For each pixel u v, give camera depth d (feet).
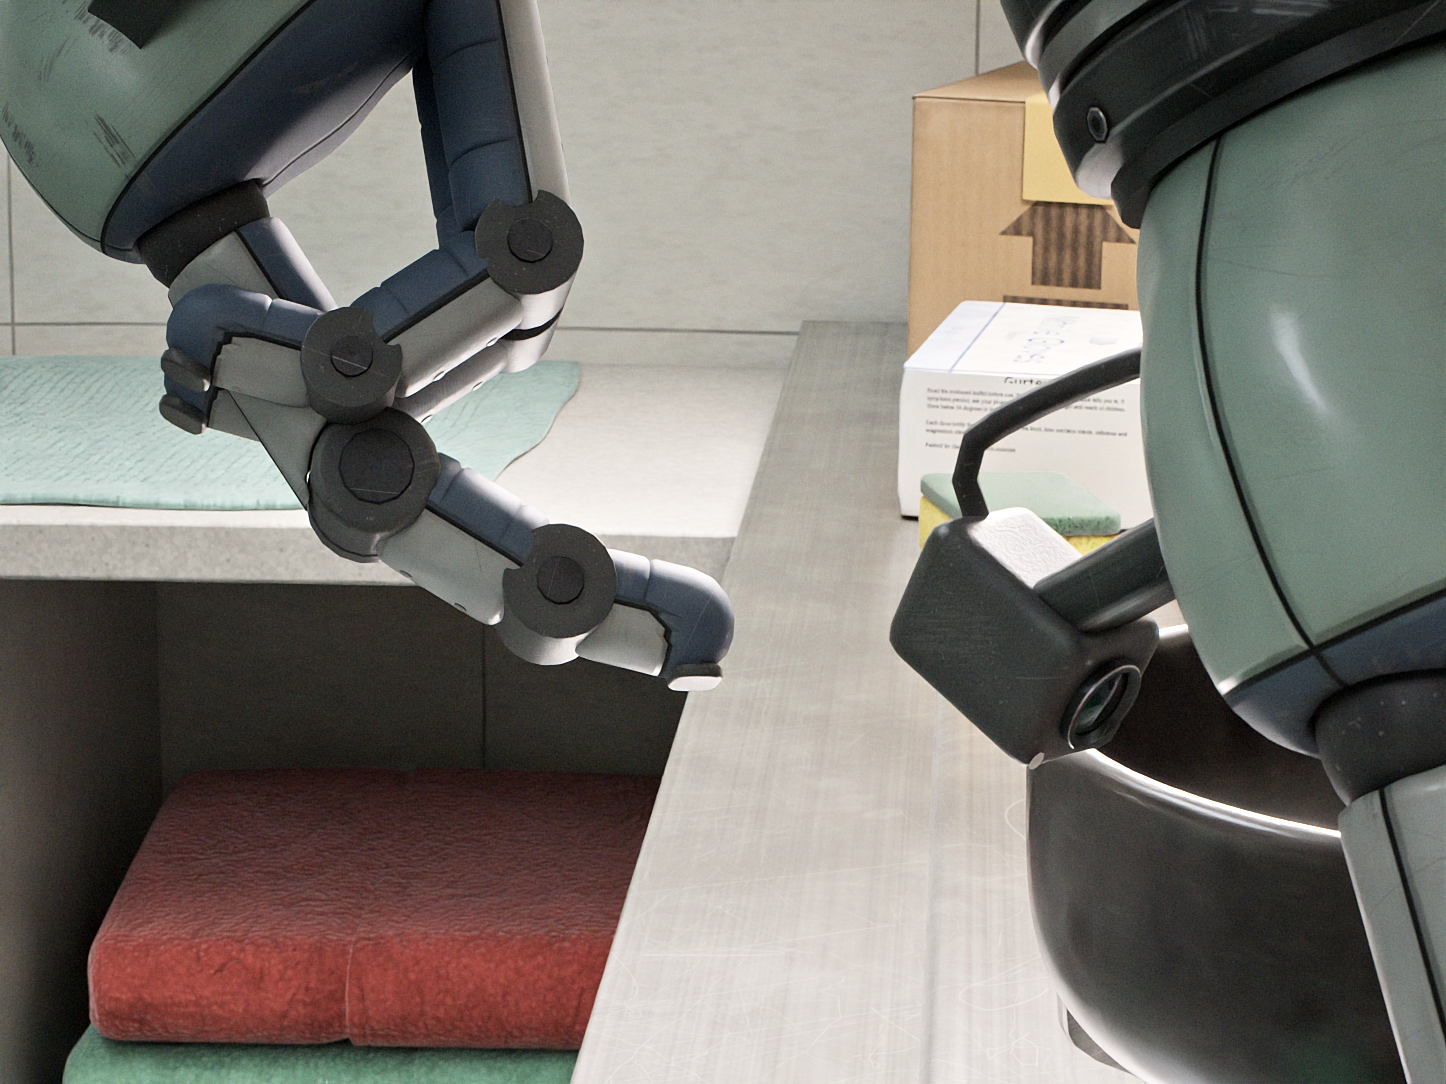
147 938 5.967
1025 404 1.278
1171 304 1.064
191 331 1.754
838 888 3.456
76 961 6.629
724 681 4.201
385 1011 5.916
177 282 1.799
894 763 3.878
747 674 4.234
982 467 5.052
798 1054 3.022
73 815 6.559
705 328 6.926
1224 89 1.074
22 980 6.232
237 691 7.243
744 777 3.816
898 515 5.122
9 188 6.916
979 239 5.833
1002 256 5.831
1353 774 1.057
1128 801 1.633
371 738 7.259
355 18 1.776
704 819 3.667
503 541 1.798
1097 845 1.661
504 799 6.707
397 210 6.885
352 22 1.775
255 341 1.757
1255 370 1.032
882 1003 3.146
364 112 1.864
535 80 1.797
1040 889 1.740
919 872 3.508
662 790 3.765
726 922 3.352
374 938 5.953
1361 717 1.048
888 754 3.911
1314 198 1.044
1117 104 1.096
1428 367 1.020
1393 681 1.042
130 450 6.010
